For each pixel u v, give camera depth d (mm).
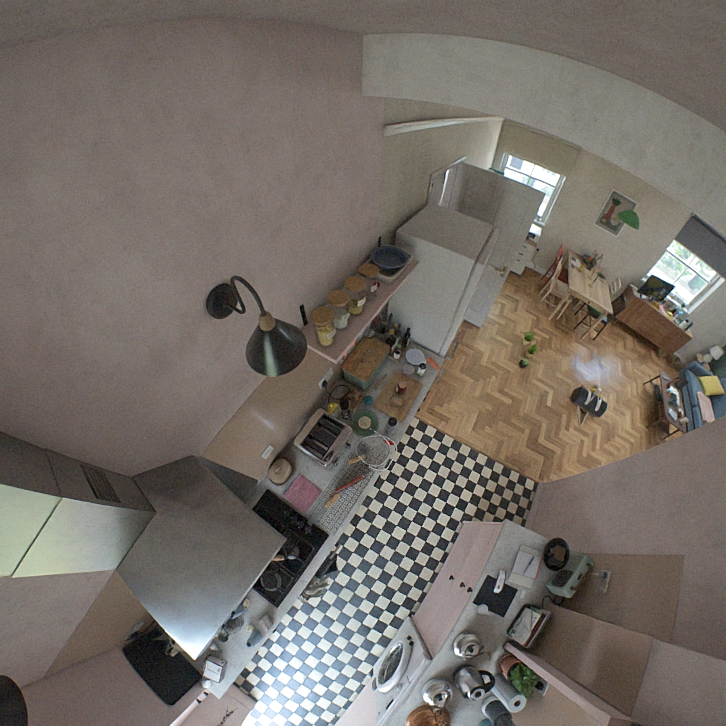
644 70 193
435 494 2339
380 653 1503
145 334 527
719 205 304
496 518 2185
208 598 560
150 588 483
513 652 880
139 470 642
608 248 3219
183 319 620
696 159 285
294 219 810
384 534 2130
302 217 837
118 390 504
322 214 919
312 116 601
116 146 265
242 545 667
